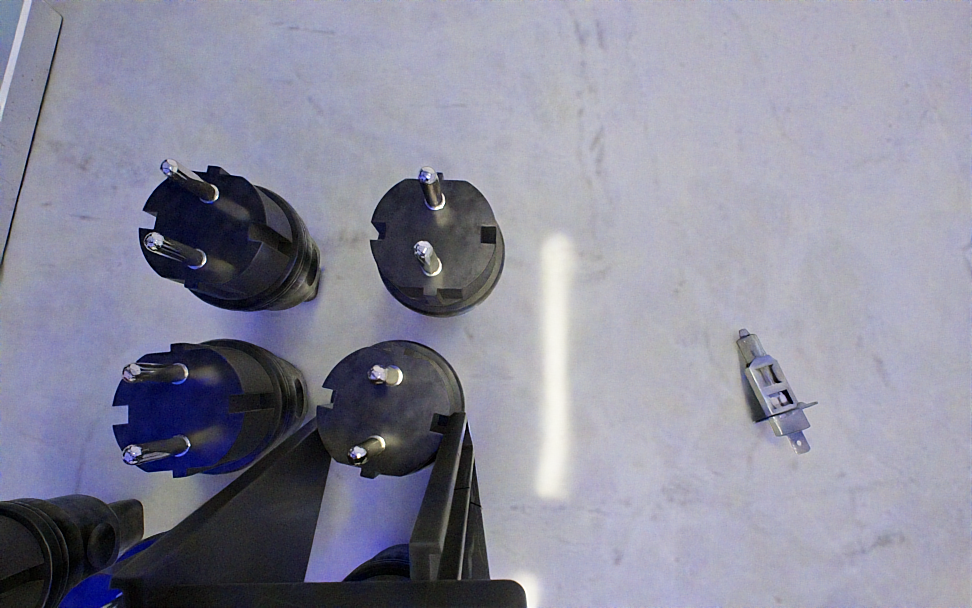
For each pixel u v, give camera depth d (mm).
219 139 228
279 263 155
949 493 209
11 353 216
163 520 207
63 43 234
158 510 208
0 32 215
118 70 232
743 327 217
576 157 227
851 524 207
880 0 237
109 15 235
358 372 137
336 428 135
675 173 226
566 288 219
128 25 235
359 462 116
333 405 136
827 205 224
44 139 228
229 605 70
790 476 209
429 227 142
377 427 135
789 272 220
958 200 224
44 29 225
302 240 162
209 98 230
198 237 141
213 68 232
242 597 72
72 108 230
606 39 234
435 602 70
